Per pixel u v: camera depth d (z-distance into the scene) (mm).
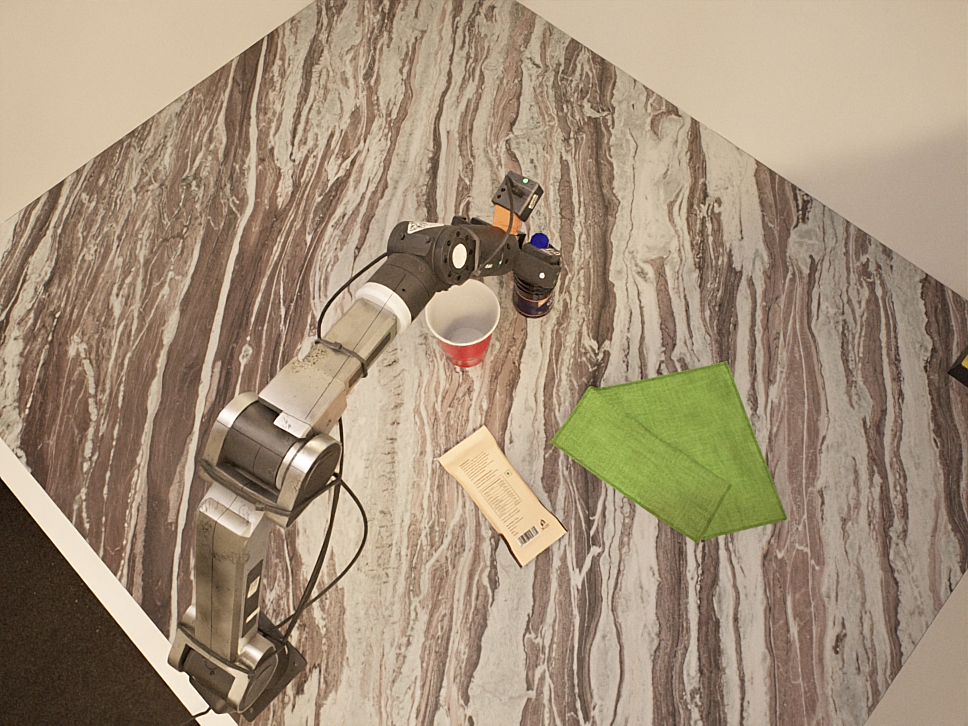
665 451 916
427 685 818
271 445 558
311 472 557
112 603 859
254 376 968
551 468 915
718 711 805
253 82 1169
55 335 995
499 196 773
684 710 806
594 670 823
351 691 817
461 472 890
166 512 898
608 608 849
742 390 953
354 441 931
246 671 666
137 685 1535
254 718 803
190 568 871
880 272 1020
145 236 1056
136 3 1002
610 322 994
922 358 968
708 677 818
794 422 935
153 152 1116
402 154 1110
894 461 914
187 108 1150
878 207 998
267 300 1013
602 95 1151
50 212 1075
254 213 1070
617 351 977
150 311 1008
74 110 1037
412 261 653
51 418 948
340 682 820
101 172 1102
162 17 1045
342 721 805
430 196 1079
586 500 899
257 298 1014
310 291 1018
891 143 913
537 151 1109
